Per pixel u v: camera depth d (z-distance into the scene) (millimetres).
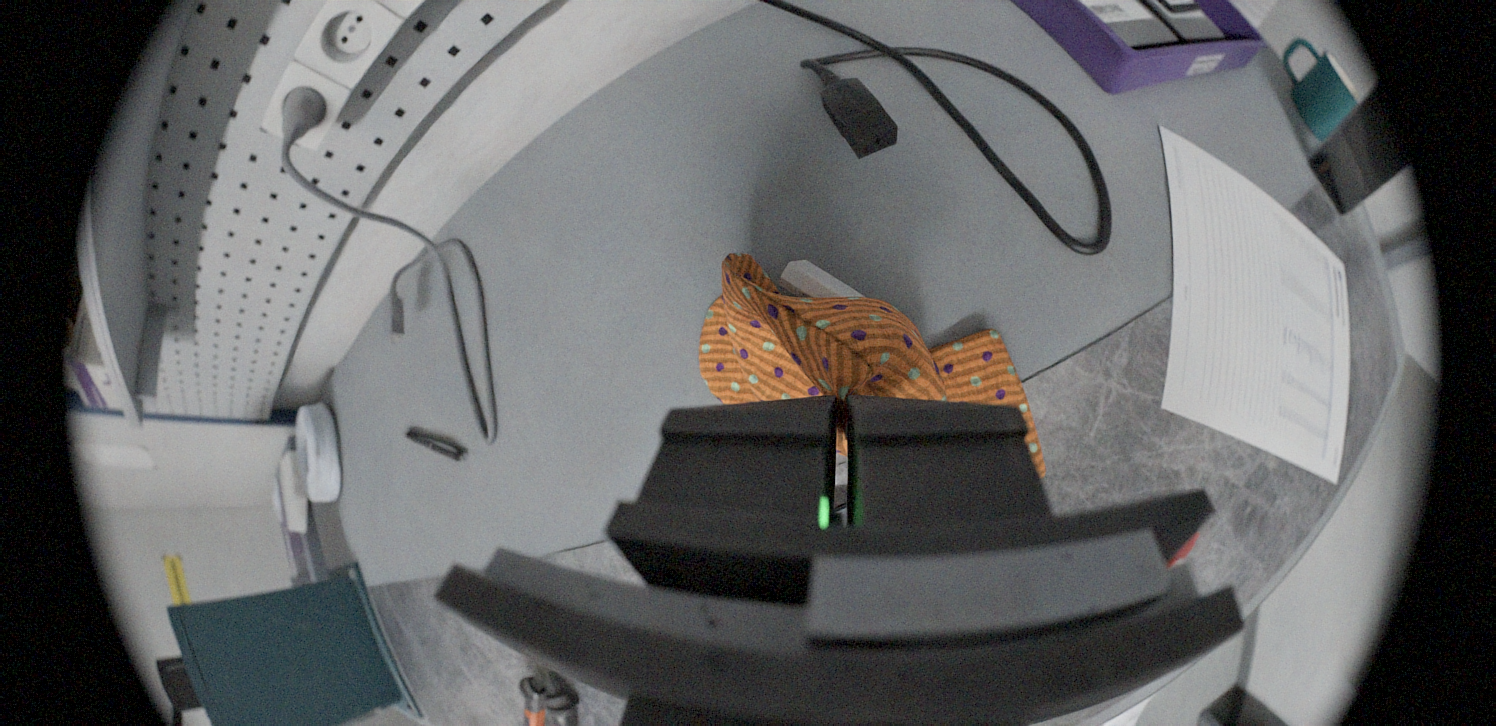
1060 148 180
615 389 250
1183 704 525
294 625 231
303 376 438
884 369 135
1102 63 151
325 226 241
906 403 68
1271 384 114
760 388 200
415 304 345
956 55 197
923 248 203
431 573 309
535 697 231
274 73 87
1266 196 113
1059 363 176
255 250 186
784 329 149
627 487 242
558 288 274
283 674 165
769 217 231
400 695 331
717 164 245
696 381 234
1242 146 121
